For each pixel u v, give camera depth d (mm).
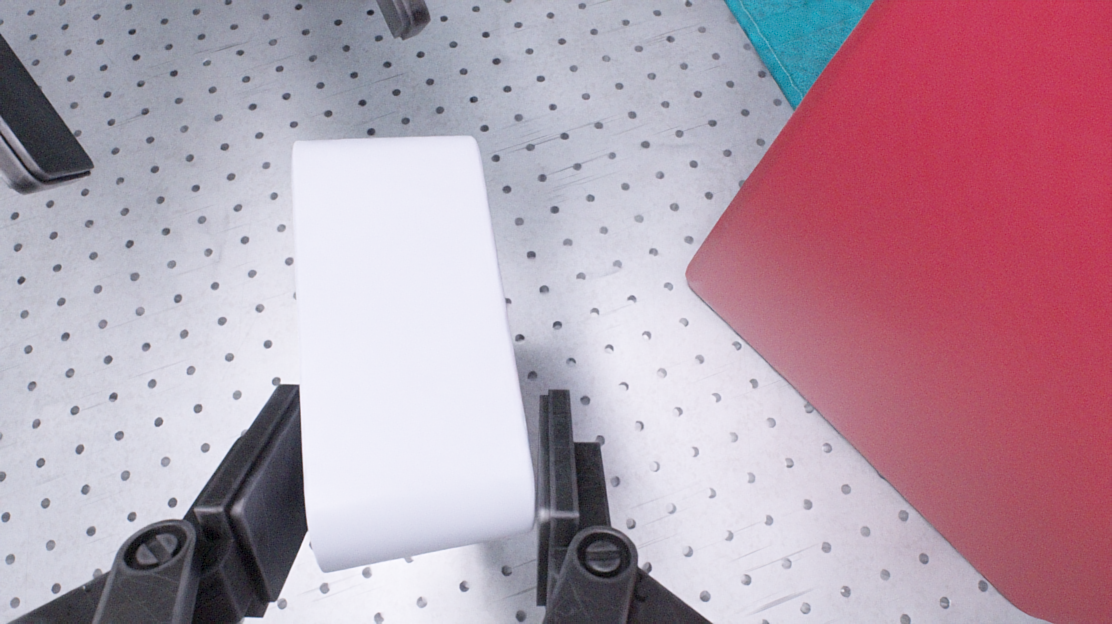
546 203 374
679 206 373
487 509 122
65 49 412
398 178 143
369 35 411
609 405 339
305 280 129
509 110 393
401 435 121
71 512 326
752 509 323
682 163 381
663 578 314
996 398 197
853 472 328
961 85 132
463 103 395
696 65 401
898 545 317
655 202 373
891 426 272
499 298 137
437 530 121
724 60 402
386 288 132
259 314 356
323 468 116
